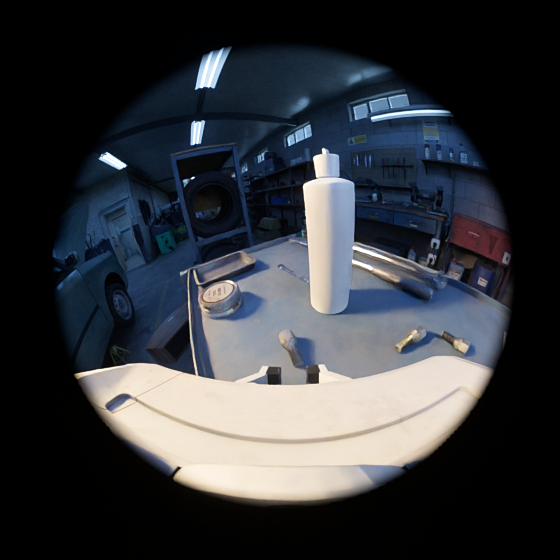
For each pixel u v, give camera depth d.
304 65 0.822
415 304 0.207
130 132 1.081
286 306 0.260
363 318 0.210
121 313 1.207
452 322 0.151
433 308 0.188
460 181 0.846
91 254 2.647
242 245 3.331
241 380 0.082
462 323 0.141
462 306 0.166
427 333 0.155
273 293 0.296
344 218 0.158
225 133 2.784
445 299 0.194
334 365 0.157
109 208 2.661
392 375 0.057
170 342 1.020
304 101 1.728
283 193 4.057
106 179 2.236
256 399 0.053
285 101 1.735
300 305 0.257
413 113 0.773
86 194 1.916
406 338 0.150
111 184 2.420
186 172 1.279
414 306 0.204
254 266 0.412
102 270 0.991
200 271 0.413
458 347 0.107
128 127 1.052
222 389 0.058
